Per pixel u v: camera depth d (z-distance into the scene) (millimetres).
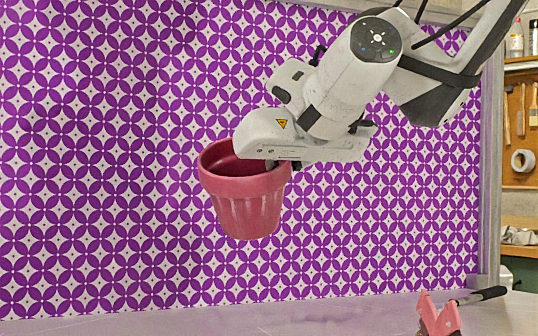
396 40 1158
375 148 2081
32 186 1626
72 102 1668
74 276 1671
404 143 2131
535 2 4693
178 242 1793
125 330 1528
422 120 1227
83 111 1680
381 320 1703
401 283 2126
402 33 1198
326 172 2001
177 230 1791
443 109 1211
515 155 4650
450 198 2216
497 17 1159
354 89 1171
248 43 1885
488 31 1168
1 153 1594
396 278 2117
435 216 2188
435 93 1202
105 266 1705
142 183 1748
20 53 1613
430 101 1205
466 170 2247
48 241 1643
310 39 1976
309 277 1975
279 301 1928
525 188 4676
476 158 2267
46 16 1640
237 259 1870
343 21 2028
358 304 1912
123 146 1726
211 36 1835
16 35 1609
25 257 1619
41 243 1635
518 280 3928
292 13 1949
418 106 1215
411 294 2100
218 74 1844
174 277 1788
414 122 1237
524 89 4661
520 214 4735
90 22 1688
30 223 1624
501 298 2066
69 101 1665
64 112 1660
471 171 2257
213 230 1838
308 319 1694
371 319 1712
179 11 1794
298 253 1958
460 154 2236
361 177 2057
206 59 1829
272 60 1919
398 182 2120
